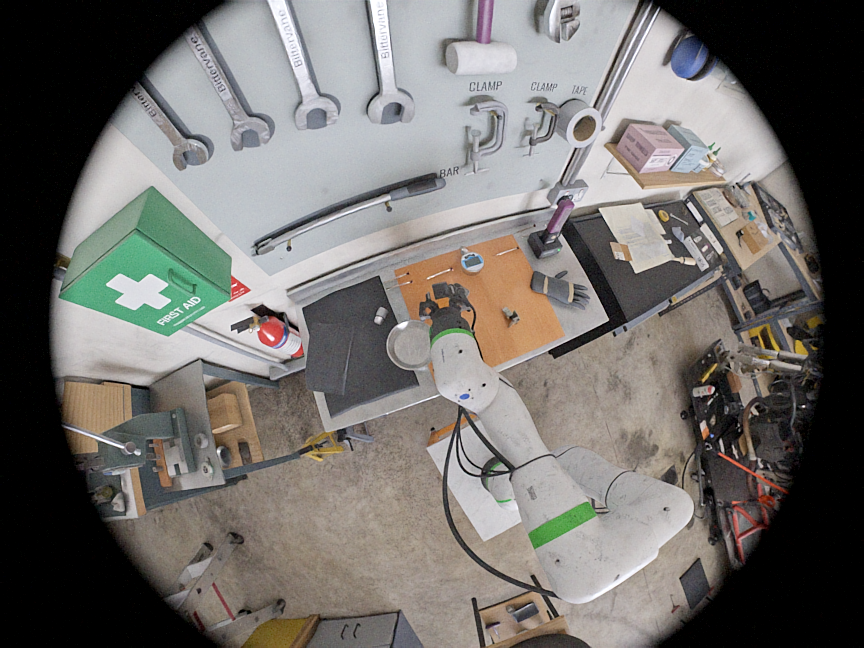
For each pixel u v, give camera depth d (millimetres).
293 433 1505
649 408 1524
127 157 199
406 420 1547
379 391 754
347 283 860
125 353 570
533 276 836
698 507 1226
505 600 1036
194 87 173
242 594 1057
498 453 462
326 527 1317
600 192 887
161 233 289
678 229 921
